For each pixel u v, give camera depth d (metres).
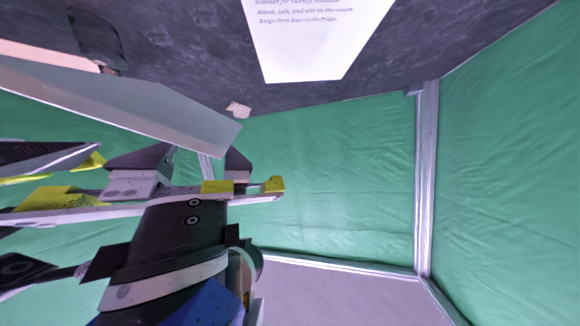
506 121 0.264
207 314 0.061
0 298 0.098
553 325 0.230
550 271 0.228
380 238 0.580
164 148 0.115
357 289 1.148
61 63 0.235
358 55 0.275
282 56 0.260
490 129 0.288
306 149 0.581
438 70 0.353
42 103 0.320
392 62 0.305
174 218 0.079
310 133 0.567
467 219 0.355
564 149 0.204
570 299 0.210
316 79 0.348
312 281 1.253
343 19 0.197
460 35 0.244
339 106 0.513
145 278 0.061
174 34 0.200
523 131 0.244
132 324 0.052
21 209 0.071
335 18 0.194
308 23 0.199
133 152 0.100
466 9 0.197
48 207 0.075
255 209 0.716
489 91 0.283
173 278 0.063
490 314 0.325
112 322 0.053
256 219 0.728
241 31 0.204
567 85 0.197
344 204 0.584
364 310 0.993
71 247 0.337
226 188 0.103
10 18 0.164
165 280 0.061
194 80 0.314
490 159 0.293
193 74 0.293
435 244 0.481
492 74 0.276
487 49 0.279
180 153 0.617
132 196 0.085
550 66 0.210
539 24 0.216
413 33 0.232
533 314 0.253
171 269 0.064
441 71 0.359
